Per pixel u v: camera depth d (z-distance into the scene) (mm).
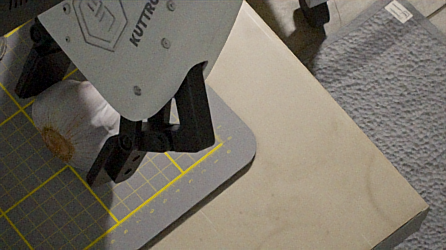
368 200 661
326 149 676
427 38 1700
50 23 591
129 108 567
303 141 679
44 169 671
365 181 667
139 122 590
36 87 650
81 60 581
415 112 1646
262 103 691
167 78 552
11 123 685
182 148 580
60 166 671
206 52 559
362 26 1712
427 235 1562
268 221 657
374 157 674
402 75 1674
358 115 1646
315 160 673
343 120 685
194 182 665
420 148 1619
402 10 1723
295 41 1712
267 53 706
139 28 546
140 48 550
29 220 656
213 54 568
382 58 1686
